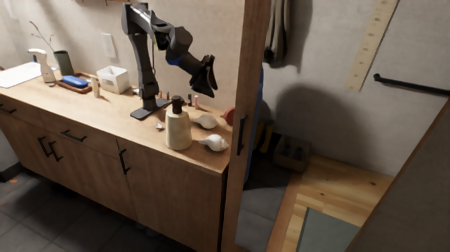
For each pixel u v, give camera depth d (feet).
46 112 3.792
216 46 3.451
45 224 5.253
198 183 3.219
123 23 3.141
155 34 2.549
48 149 4.597
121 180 4.052
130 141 3.269
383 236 4.001
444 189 3.186
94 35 4.297
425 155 3.061
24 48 5.348
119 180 4.081
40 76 4.659
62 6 4.249
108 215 5.506
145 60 3.373
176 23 3.519
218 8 3.160
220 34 3.334
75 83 4.215
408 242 3.859
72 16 4.275
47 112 3.779
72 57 4.848
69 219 5.377
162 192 3.715
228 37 3.309
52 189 5.883
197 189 3.299
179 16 3.443
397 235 3.876
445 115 2.745
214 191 3.167
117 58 4.360
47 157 4.514
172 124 2.934
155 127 3.514
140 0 3.564
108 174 4.131
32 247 4.844
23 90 4.190
